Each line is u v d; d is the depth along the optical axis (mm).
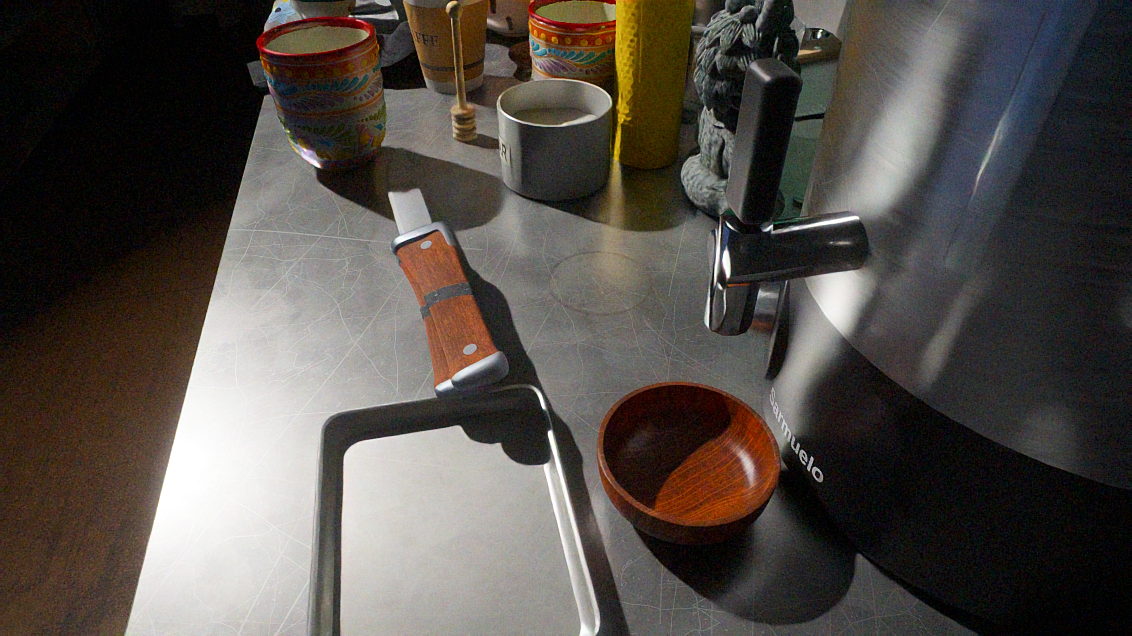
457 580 291
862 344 258
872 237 241
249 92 2893
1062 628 262
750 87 208
